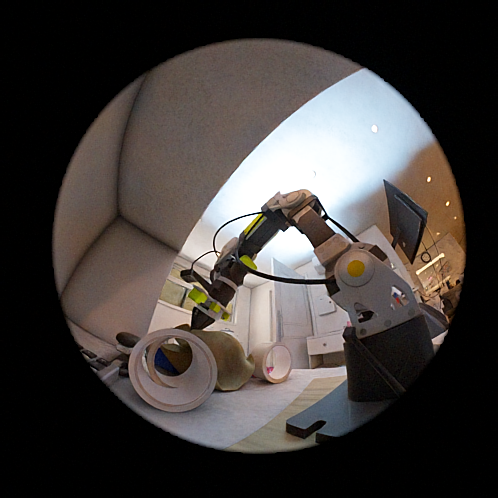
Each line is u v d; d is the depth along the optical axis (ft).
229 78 0.287
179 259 7.909
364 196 4.427
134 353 0.195
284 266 6.679
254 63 0.227
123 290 0.677
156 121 0.389
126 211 0.832
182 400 0.196
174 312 5.990
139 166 0.570
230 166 0.656
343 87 1.589
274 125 0.483
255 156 3.734
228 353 0.664
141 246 0.960
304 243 6.823
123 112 0.237
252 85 0.323
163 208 0.850
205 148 0.566
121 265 0.742
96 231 0.577
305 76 0.263
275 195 1.038
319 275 7.037
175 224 0.977
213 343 0.617
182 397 0.213
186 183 0.718
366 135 2.598
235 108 0.415
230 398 0.331
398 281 0.222
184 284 7.628
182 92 0.303
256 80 0.302
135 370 0.164
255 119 0.462
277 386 0.504
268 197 4.914
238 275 1.013
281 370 0.697
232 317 8.869
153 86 0.219
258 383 0.565
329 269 0.438
